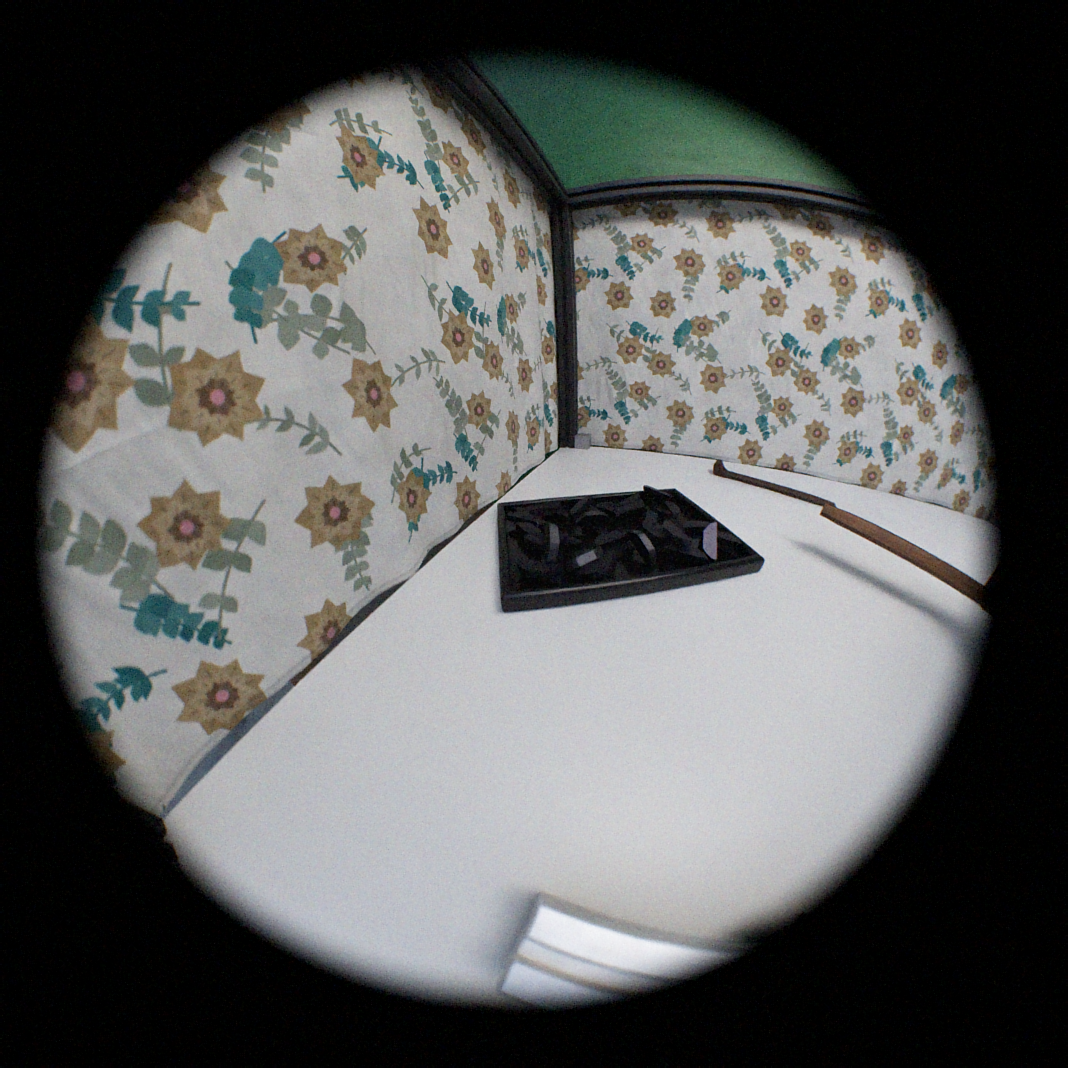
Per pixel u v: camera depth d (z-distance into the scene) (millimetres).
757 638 196
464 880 88
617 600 258
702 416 598
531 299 462
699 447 637
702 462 603
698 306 477
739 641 198
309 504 201
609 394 671
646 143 342
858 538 290
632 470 567
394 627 245
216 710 134
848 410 411
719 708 154
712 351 515
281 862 79
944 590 165
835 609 200
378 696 184
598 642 219
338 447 212
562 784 131
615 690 181
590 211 451
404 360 256
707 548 283
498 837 107
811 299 352
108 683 70
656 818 106
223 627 142
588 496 400
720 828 93
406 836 105
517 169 315
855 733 106
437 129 168
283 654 185
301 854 86
